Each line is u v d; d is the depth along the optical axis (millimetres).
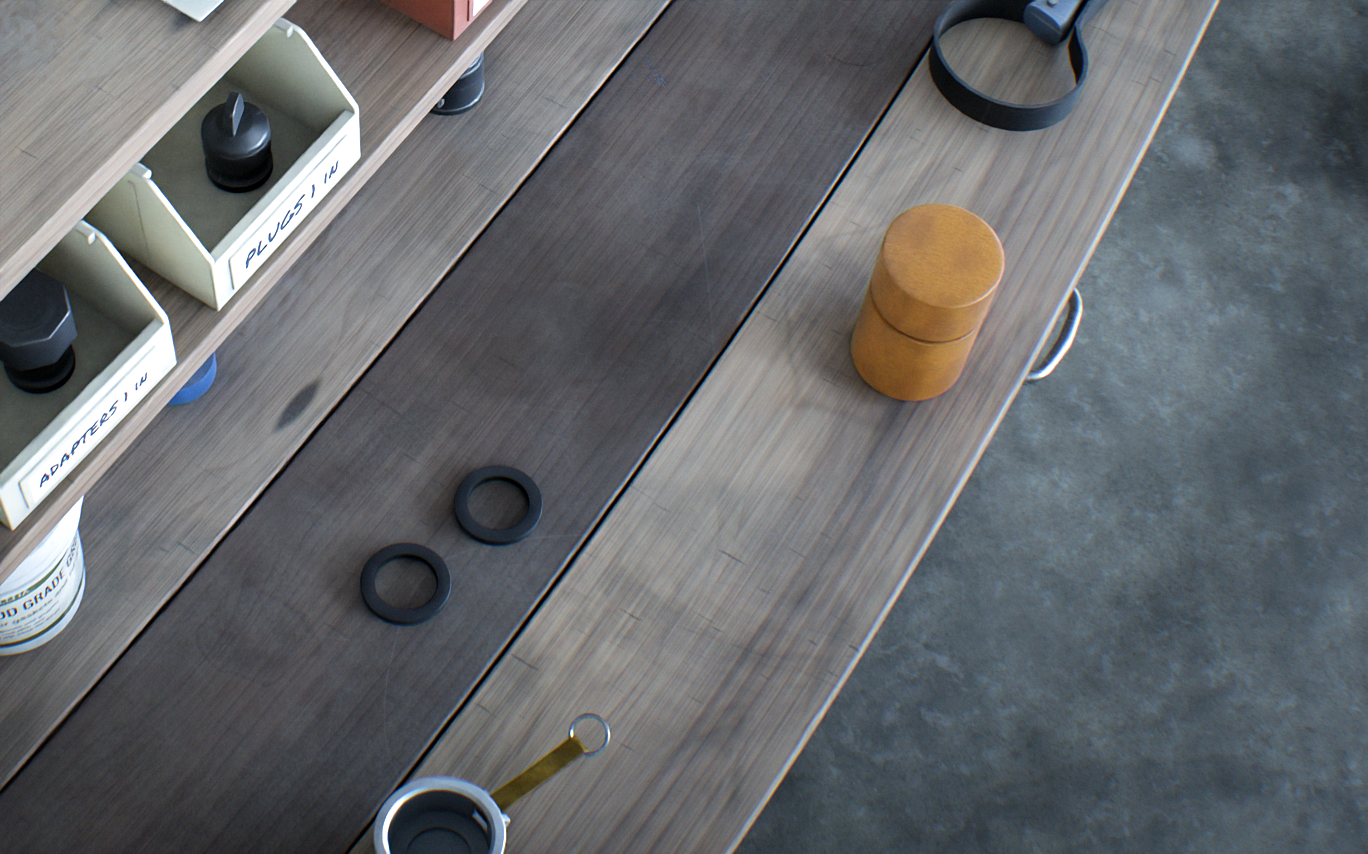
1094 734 1879
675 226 1293
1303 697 1879
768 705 1061
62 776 1035
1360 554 1996
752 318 1243
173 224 974
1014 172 1318
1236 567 2002
